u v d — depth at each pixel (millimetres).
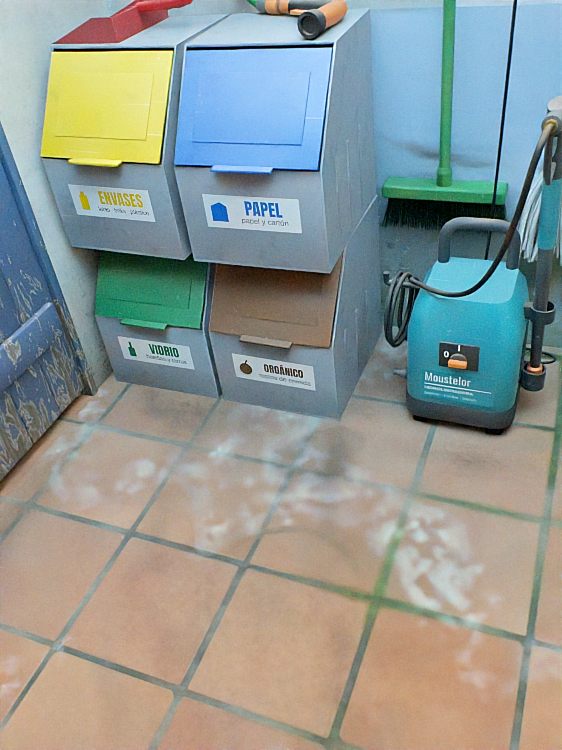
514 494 1399
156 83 1347
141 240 1500
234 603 1278
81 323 1712
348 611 1239
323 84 1231
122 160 1380
